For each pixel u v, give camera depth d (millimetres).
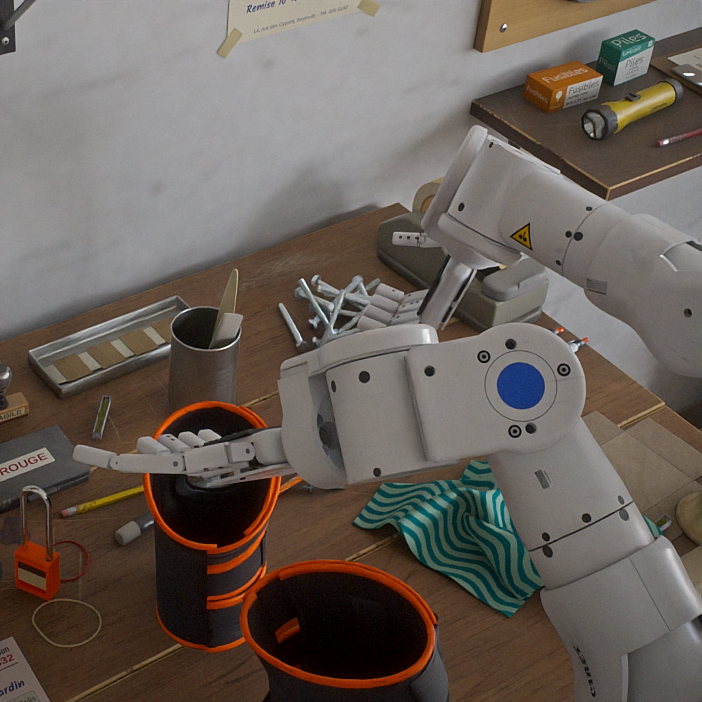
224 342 1492
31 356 1581
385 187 1918
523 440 904
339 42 1725
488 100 1929
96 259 1676
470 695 1274
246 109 1692
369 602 1143
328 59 1729
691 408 2804
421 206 1761
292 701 1095
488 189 1285
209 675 1272
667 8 2079
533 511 922
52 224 1608
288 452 997
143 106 1596
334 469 979
